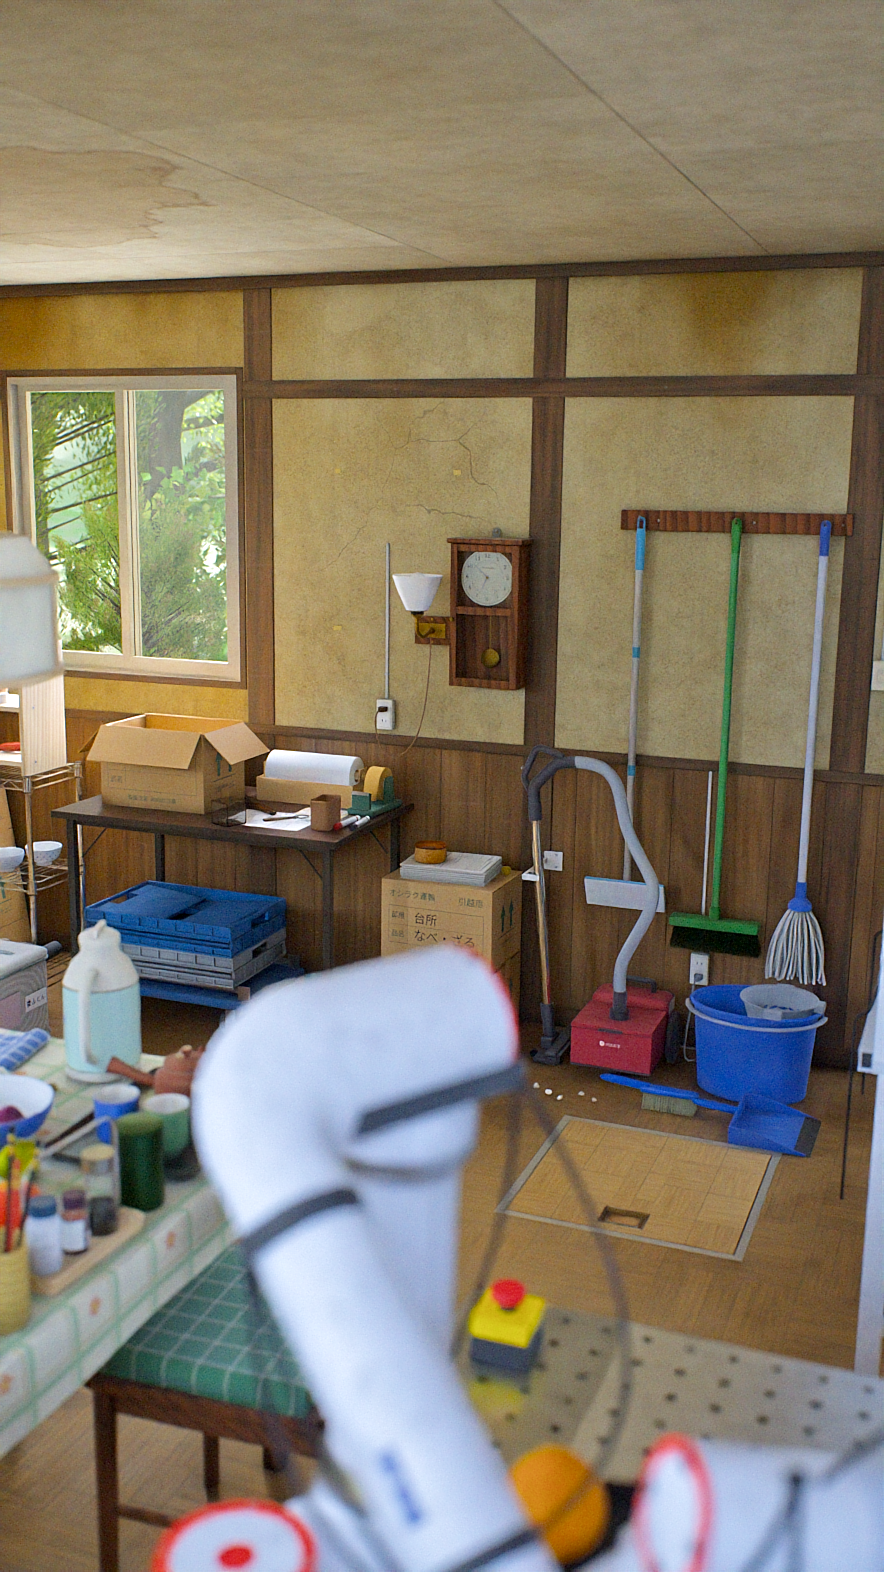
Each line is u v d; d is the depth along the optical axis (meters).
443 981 1.044
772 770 4.565
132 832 5.483
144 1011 5.069
